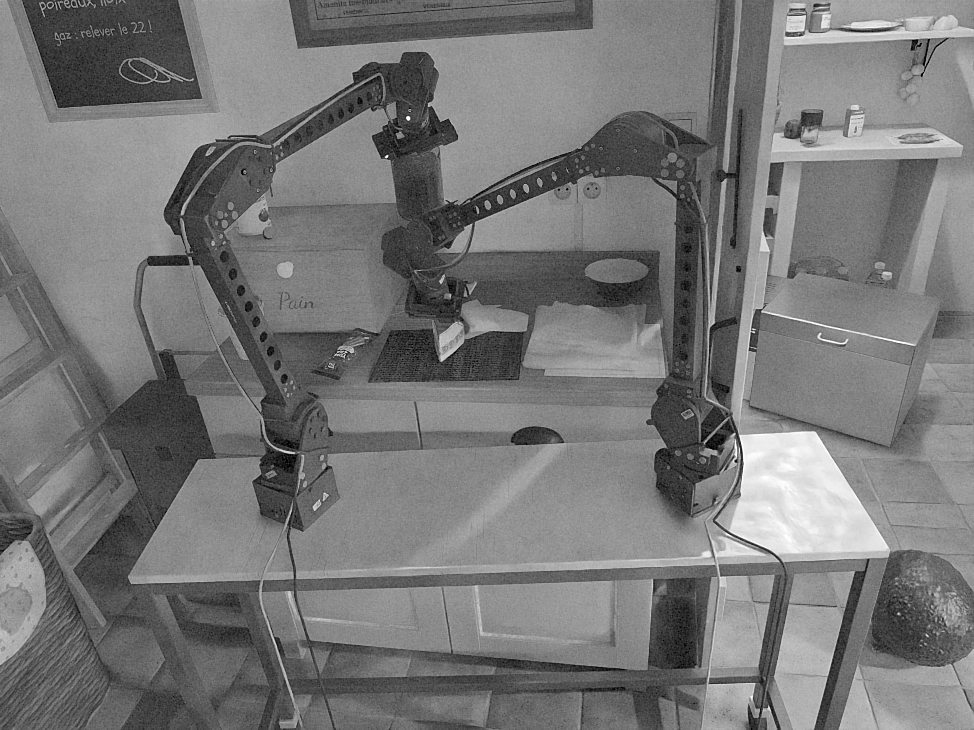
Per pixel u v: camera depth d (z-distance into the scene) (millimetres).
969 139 2946
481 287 1752
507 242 1765
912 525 2157
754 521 1068
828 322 2451
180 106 1709
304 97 1668
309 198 1792
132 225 1913
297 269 1516
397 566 1044
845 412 2521
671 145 951
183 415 1785
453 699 1768
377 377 1402
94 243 1961
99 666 1813
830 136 2851
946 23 2545
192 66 1667
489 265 1762
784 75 2944
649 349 1420
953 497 2248
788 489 1124
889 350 2332
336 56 1610
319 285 1528
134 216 1899
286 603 1767
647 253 1682
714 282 1759
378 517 1140
